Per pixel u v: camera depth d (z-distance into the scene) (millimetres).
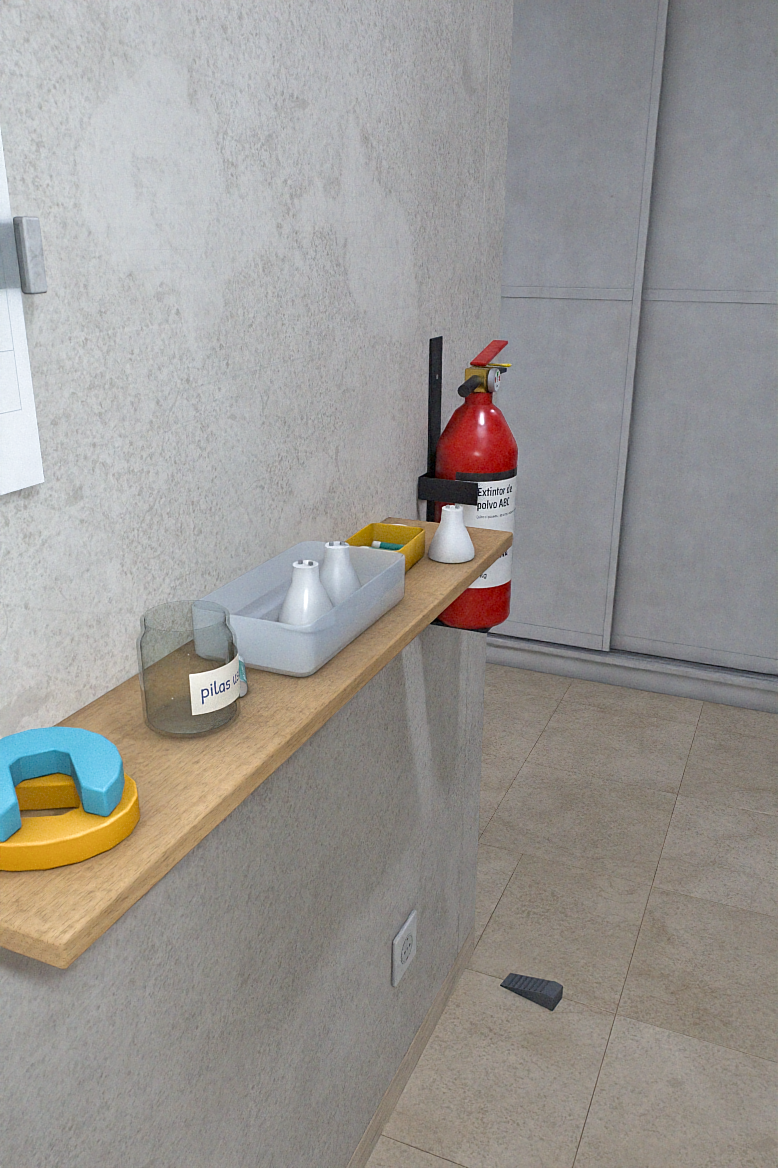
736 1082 1604
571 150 2578
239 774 610
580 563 2939
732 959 1878
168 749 640
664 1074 1619
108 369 674
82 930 478
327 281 950
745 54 2378
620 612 2970
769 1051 1665
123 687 727
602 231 2612
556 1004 1759
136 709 693
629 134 2510
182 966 882
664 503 2809
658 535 2847
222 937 944
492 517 1242
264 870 1007
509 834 2267
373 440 1106
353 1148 1398
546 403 2823
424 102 1103
